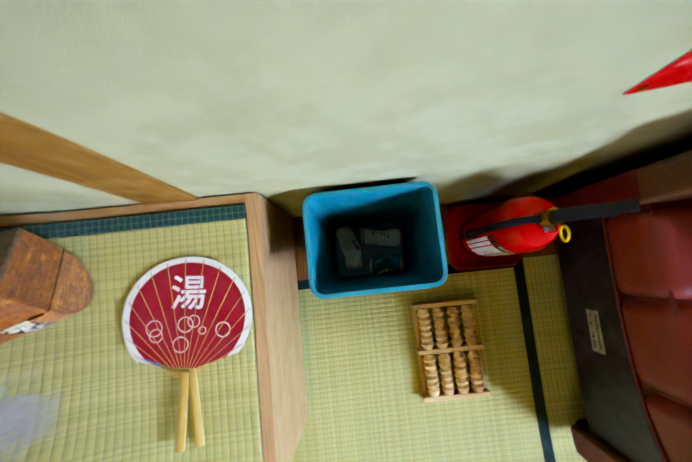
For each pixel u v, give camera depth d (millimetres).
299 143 484
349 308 1091
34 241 625
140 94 327
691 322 660
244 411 670
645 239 693
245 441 665
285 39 272
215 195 719
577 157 729
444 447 1054
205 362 666
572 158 732
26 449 669
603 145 661
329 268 948
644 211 699
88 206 703
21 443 670
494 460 1050
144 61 282
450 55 317
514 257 1096
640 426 792
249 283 693
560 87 404
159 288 685
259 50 282
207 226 703
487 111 447
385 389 1069
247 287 691
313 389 1070
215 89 331
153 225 703
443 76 351
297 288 1038
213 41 266
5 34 262
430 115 439
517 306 1090
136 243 700
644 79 416
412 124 461
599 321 857
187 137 430
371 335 1084
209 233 701
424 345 1036
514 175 832
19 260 588
